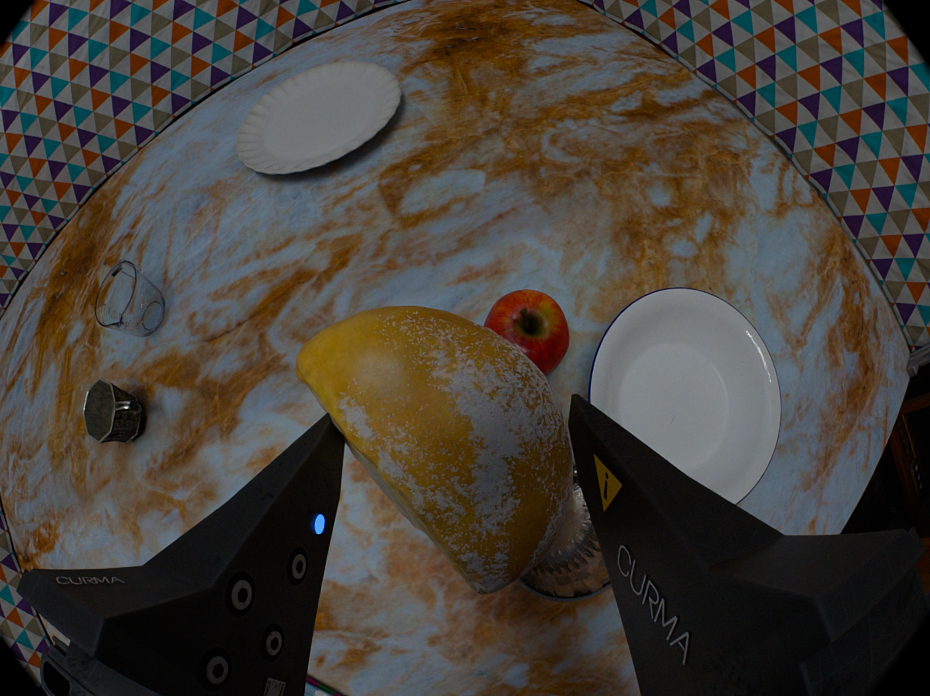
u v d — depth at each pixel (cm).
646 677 5.2
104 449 30.8
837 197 34.6
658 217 35.9
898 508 73.9
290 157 39.2
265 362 33.0
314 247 36.3
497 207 36.7
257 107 40.9
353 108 41.1
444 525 7.4
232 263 36.5
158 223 39.4
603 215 36.0
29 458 30.3
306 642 6.4
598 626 25.1
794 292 32.8
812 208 36.3
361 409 7.8
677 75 43.9
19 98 18.8
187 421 31.6
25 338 36.4
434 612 26.3
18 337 36.7
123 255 38.5
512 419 7.7
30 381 33.9
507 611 26.1
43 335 36.1
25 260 38.5
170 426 31.5
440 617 26.1
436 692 23.8
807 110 31.5
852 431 27.6
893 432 77.5
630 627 6.2
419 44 46.7
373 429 7.7
